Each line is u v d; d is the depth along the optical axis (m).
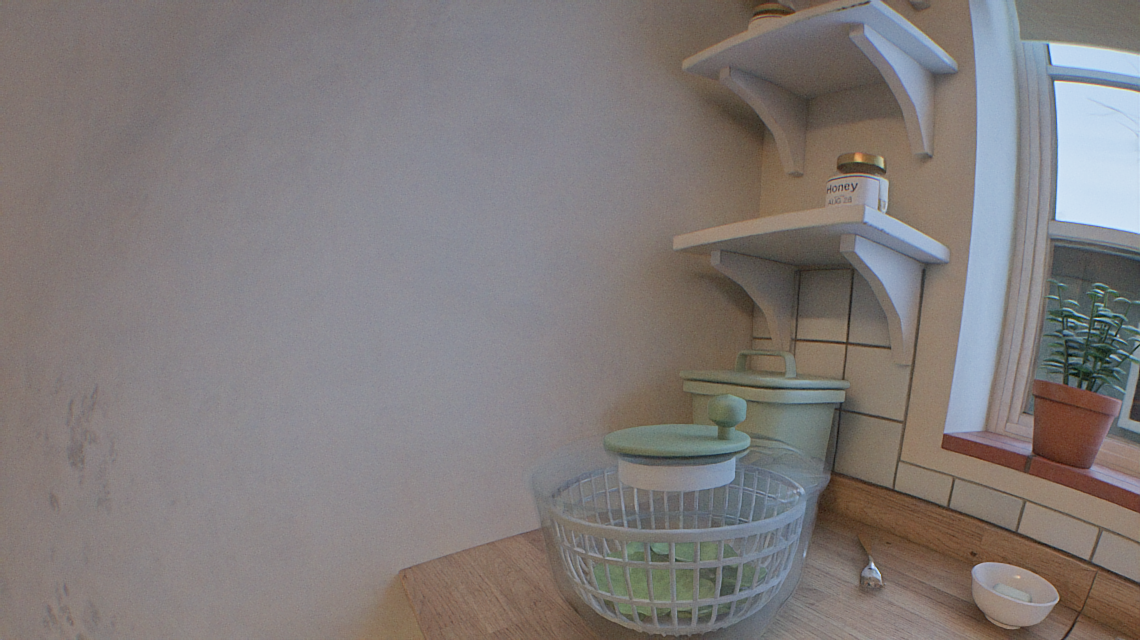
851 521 0.740
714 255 0.566
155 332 0.204
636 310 0.614
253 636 0.442
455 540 0.597
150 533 0.297
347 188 0.288
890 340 0.568
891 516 0.693
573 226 0.492
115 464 0.228
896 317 0.534
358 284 0.365
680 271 0.623
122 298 0.135
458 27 0.208
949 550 0.642
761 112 0.470
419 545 0.564
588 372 0.616
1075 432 0.486
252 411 0.347
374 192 0.313
